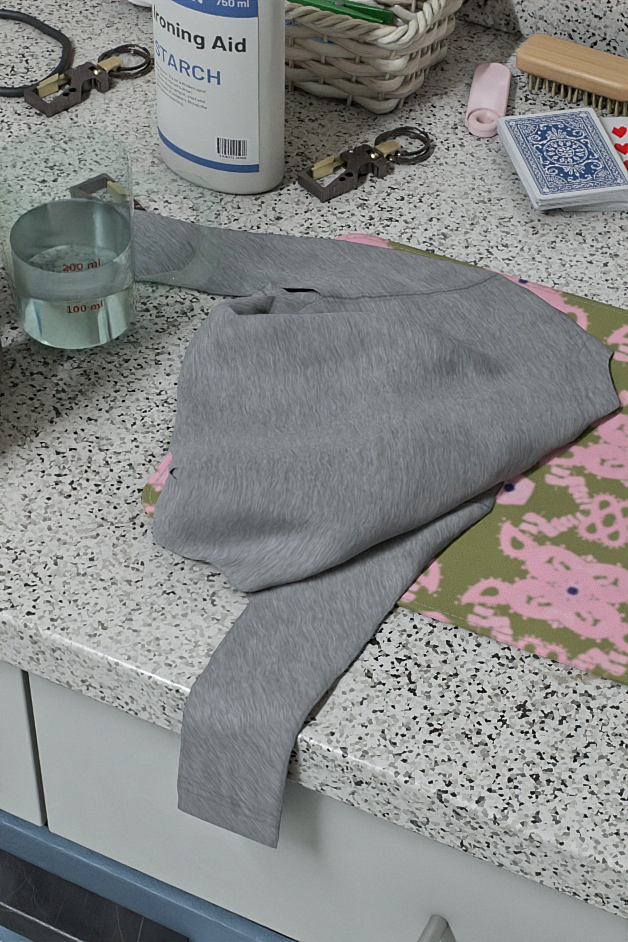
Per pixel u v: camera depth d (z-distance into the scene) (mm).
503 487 1075
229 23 1173
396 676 986
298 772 977
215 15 1172
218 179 1252
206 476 1006
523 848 932
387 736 959
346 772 958
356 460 1037
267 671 982
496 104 1319
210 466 1010
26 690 1071
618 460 1091
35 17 1403
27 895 1223
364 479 1029
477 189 1268
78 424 1110
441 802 939
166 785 1061
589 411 1105
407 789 944
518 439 1075
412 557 1028
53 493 1072
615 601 1019
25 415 1115
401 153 1285
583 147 1272
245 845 1063
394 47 1271
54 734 1081
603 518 1060
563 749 955
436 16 1286
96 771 1085
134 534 1052
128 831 1109
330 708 971
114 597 1020
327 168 1272
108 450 1096
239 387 1120
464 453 1059
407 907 1029
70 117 1318
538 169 1255
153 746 1044
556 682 984
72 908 1217
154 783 1066
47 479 1080
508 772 945
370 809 968
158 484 1074
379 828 997
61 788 1113
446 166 1285
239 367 1121
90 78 1335
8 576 1029
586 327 1170
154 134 1305
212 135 1230
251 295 1191
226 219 1242
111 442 1100
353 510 1017
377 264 1203
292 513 1011
